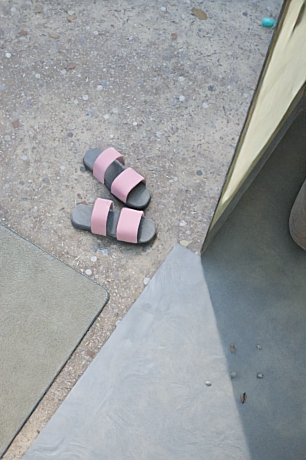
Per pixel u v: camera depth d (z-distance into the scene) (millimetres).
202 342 1639
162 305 1668
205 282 1699
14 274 1667
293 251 1749
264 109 1359
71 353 1604
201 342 1639
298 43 1267
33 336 1611
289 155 1860
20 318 1626
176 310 1665
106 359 1605
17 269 1673
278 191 1814
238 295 1692
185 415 1567
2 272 1667
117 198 1762
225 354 1631
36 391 1561
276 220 1780
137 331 1638
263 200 1800
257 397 1595
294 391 1607
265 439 1557
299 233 1697
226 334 1651
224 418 1571
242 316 1672
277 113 1502
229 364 1622
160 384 1591
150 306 1664
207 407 1578
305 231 1671
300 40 1267
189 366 1613
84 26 1987
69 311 1642
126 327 1639
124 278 1691
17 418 1532
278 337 1657
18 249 1694
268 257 1738
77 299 1655
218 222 1667
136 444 1532
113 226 1719
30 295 1650
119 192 1737
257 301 1690
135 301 1666
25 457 1500
